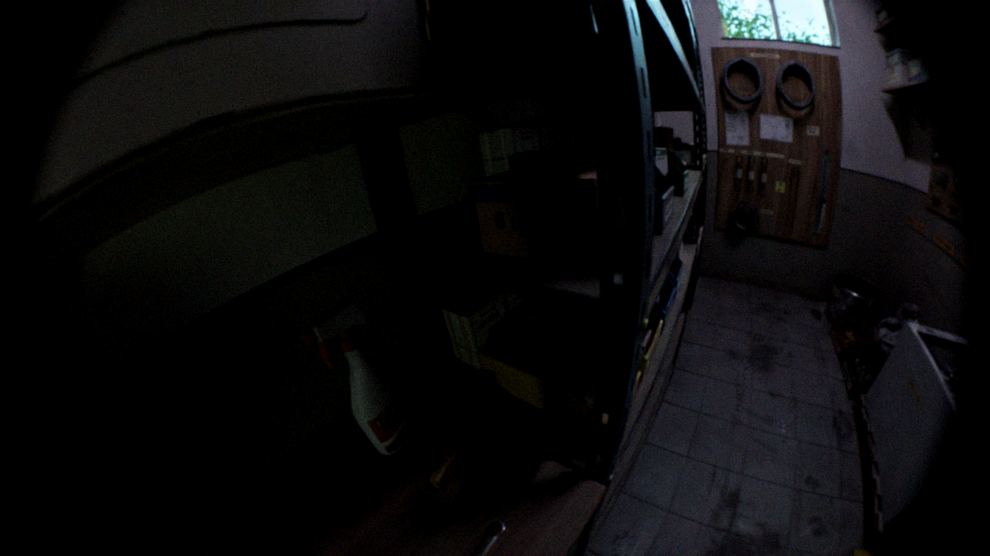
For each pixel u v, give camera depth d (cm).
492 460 40.3
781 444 88.9
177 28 5.7
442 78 52.4
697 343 171.7
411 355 61.3
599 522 82.7
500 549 27.4
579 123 99.7
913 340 41.2
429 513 32.9
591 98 18.0
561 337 58.7
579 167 35.2
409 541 29.0
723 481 87.9
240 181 30.4
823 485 59.3
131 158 6.9
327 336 32.9
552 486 34.7
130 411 18.7
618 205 28.3
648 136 18.7
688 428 119.1
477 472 38.6
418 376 63.8
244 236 32.6
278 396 39.5
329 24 12.8
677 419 126.1
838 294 131.1
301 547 26.2
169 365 24.8
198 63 7.8
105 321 16.3
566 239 31.8
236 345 33.5
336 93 15.1
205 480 27.7
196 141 10.6
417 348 60.5
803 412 96.5
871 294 114.1
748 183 181.1
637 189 19.1
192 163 13.7
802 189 151.1
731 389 130.4
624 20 13.4
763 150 163.4
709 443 107.4
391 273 52.6
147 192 12.7
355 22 14.1
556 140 62.8
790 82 120.0
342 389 49.4
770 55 120.3
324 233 42.6
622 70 15.5
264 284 36.2
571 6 25.2
